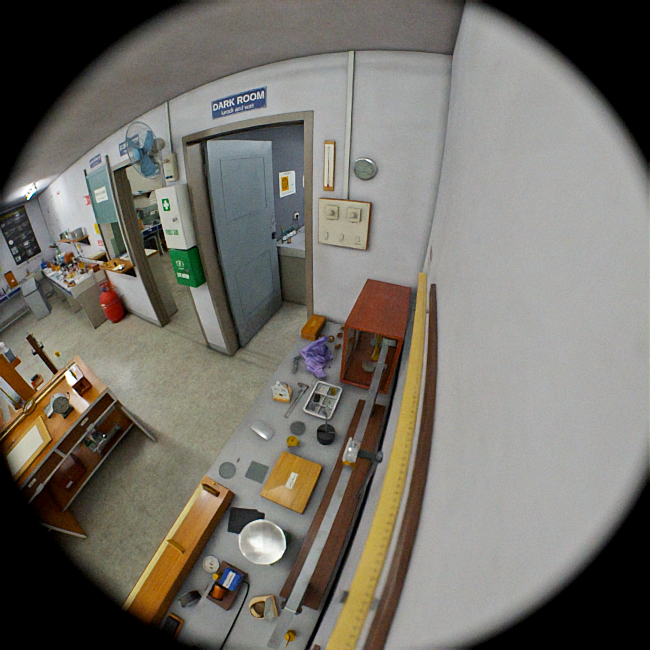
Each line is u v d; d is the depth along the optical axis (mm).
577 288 81
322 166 1094
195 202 1484
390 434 792
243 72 842
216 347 2472
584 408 62
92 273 2457
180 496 1267
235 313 2282
